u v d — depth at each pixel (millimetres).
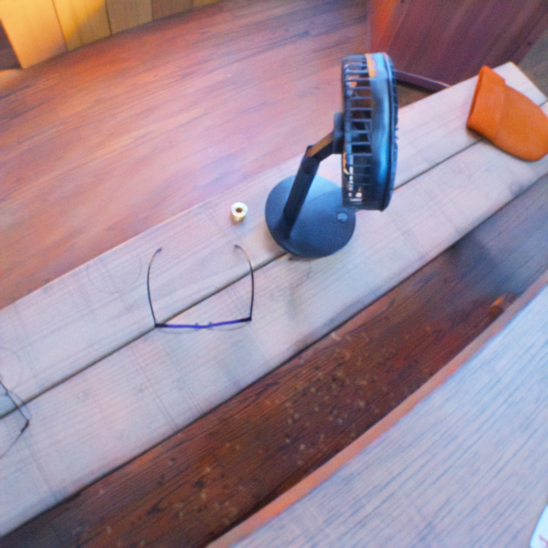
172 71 1370
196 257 648
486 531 267
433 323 1153
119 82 1322
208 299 626
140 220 1145
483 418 300
